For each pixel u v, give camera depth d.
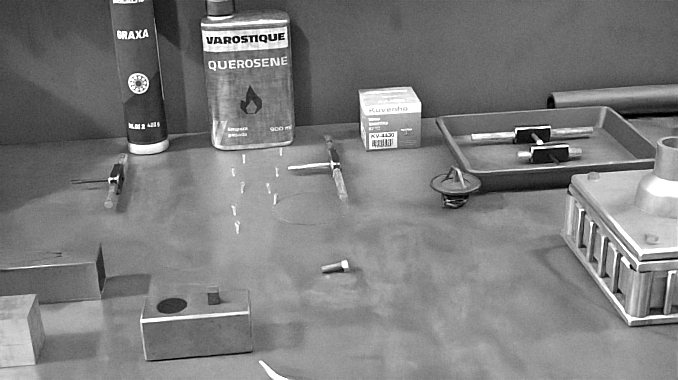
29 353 0.748
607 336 0.767
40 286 0.836
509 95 1.314
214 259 0.915
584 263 0.875
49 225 1.000
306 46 1.254
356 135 1.234
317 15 1.238
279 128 1.188
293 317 0.809
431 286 0.853
